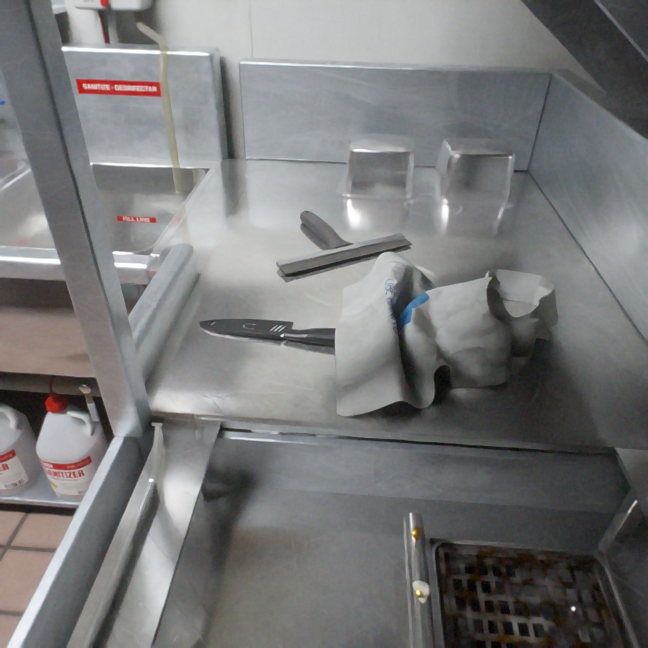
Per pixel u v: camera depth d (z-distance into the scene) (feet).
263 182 3.861
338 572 1.829
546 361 2.266
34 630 1.374
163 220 4.358
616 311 2.587
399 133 4.057
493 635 1.714
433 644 1.483
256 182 3.858
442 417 1.986
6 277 2.951
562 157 3.474
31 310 3.252
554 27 2.572
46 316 3.272
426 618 1.529
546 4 2.519
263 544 1.907
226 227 3.250
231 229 3.229
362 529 1.964
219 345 2.309
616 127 2.768
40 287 3.144
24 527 4.688
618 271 2.660
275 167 4.118
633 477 1.779
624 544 1.936
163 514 1.630
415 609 1.554
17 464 4.421
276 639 1.650
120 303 1.625
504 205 3.594
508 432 1.932
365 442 1.948
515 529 1.977
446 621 1.714
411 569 1.656
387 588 1.787
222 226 3.260
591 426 1.964
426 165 4.190
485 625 1.740
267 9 3.825
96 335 1.609
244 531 1.948
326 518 1.998
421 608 1.552
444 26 3.807
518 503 2.052
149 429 1.978
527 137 4.006
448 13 3.758
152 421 1.990
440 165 3.736
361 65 3.809
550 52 3.855
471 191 3.586
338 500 2.064
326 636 1.660
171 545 1.547
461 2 3.714
